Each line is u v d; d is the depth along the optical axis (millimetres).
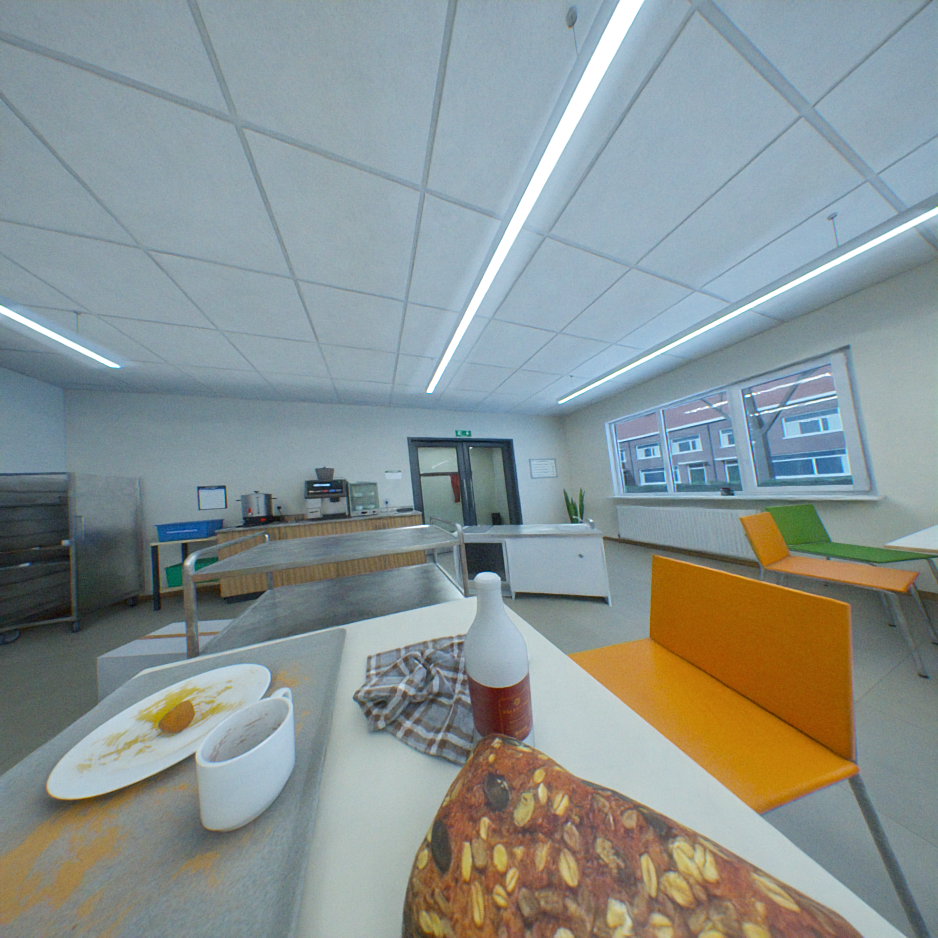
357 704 389
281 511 2865
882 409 1673
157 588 2177
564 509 4251
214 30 630
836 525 1880
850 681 458
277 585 2290
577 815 174
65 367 2020
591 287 1532
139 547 2360
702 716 549
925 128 898
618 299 1647
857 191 1090
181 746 328
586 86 616
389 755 309
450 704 374
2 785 293
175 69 682
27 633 1888
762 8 646
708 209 1125
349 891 204
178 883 212
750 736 501
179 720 351
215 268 1259
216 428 2725
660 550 3045
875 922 176
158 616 2046
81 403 2389
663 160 942
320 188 963
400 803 261
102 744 335
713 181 1020
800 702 507
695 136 881
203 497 2632
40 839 246
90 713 389
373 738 332
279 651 533
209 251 1174
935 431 1522
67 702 1165
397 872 213
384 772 291
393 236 1158
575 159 924
